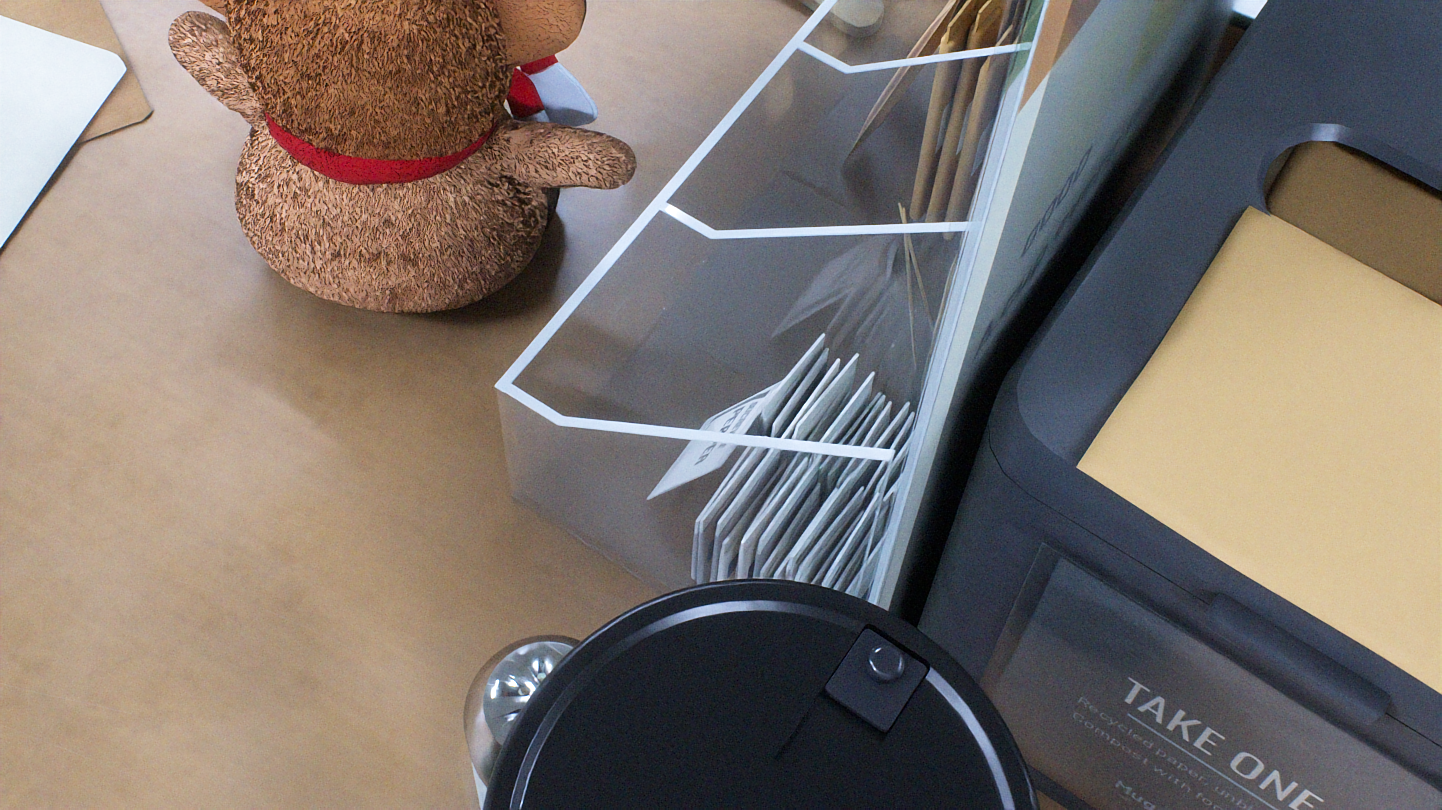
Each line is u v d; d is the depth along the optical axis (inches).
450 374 19.69
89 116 21.34
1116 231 13.90
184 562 18.30
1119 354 13.14
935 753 10.73
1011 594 14.49
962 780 10.65
